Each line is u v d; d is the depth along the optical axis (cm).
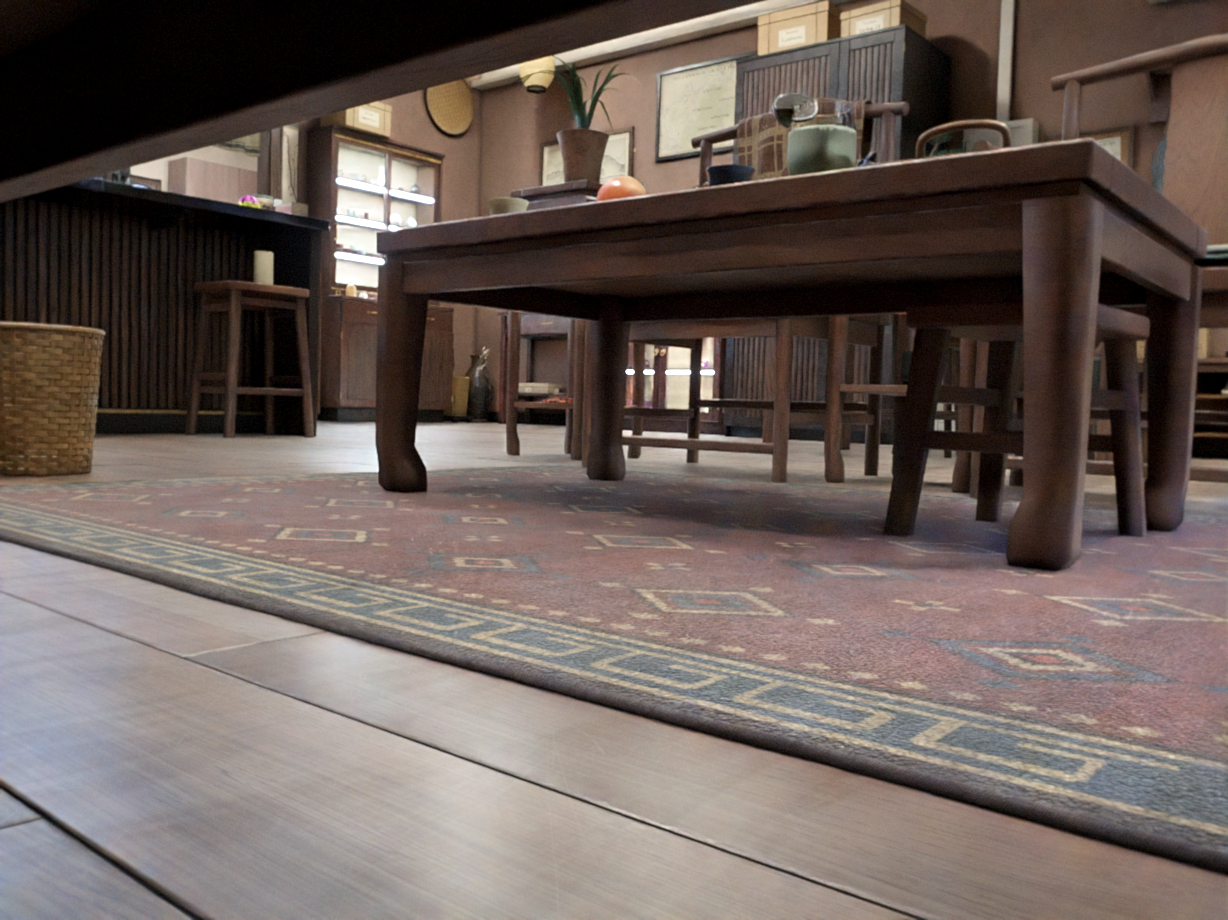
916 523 144.8
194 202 356.8
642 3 31.3
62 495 146.5
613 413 209.4
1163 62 218.6
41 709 50.4
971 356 209.3
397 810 39.5
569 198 289.8
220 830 37.1
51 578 85.2
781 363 224.7
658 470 257.5
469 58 36.9
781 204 120.1
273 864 34.6
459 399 743.7
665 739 49.0
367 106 666.0
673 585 88.3
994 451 122.3
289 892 32.7
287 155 661.7
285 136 659.3
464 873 34.4
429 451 316.0
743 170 133.5
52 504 134.7
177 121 48.1
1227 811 40.2
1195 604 86.4
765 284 179.6
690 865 35.6
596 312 207.4
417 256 163.4
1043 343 102.2
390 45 38.1
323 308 663.5
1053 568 103.1
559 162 737.6
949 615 78.6
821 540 122.3
